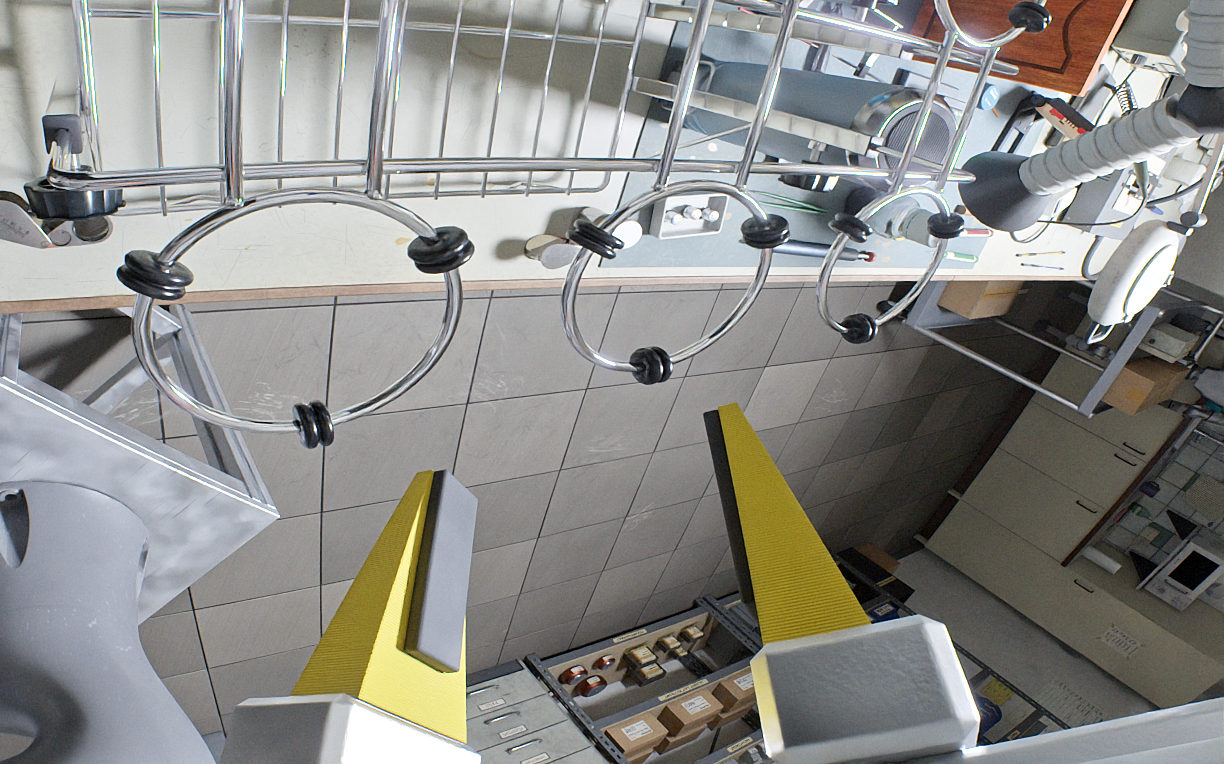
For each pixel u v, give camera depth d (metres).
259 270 0.506
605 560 2.593
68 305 0.439
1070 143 0.576
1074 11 0.569
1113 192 1.091
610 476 2.277
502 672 2.651
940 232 0.352
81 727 0.431
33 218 0.394
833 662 0.050
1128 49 0.904
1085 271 1.365
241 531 0.788
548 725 2.425
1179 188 1.444
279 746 0.058
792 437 2.770
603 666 2.867
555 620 2.688
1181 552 3.499
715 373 2.242
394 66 0.467
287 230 0.500
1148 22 0.878
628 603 2.923
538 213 0.608
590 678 2.949
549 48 0.518
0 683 0.459
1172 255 0.720
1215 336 3.126
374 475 1.745
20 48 0.338
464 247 0.208
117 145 0.400
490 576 2.273
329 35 0.430
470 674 2.608
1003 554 4.111
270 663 1.966
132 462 0.660
